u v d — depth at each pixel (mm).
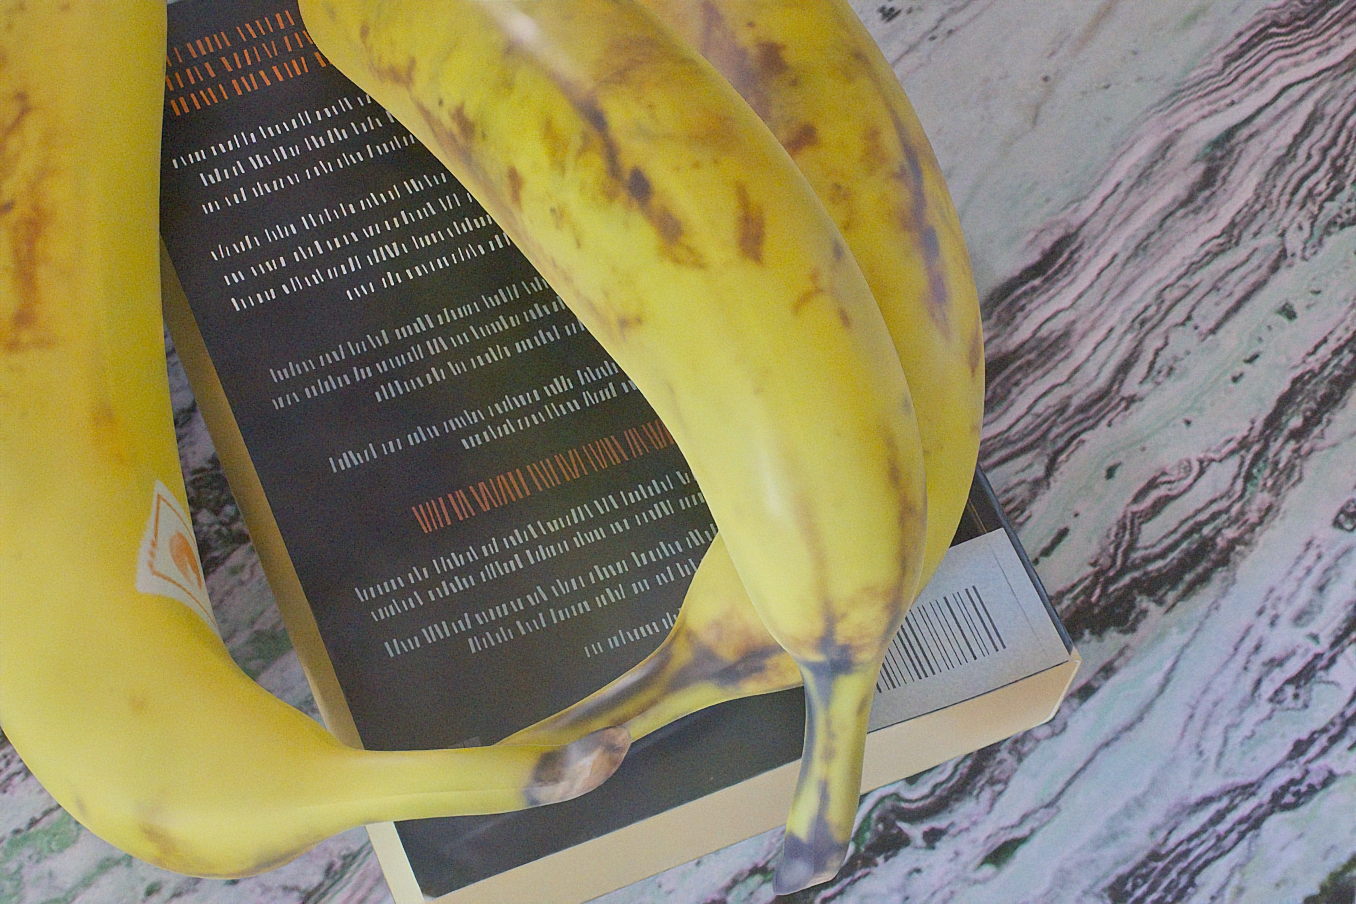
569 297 501
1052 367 582
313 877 538
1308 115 606
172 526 535
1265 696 551
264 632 559
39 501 530
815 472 473
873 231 525
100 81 552
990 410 578
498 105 504
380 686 532
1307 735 548
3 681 525
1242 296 588
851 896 536
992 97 609
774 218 480
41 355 538
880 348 480
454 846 515
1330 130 605
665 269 480
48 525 528
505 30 508
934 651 532
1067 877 537
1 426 535
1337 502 569
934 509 515
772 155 488
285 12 595
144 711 513
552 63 500
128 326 547
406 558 543
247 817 506
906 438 479
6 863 540
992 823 541
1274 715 550
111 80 553
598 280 490
